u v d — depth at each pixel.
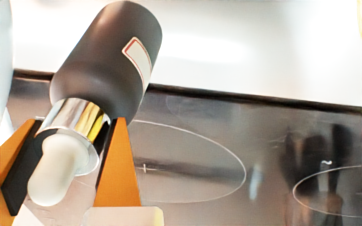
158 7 0.248
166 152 0.410
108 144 0.129
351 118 0.320
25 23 0.274
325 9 0.235
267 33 0.257
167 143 0.392
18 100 0.353
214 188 0.480
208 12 0.247
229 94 0.319
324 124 0.332
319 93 0.305
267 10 0.240
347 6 0.231
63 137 0.128
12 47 0.232
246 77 0.298
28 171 0.129
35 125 0.138
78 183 0.517
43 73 0.323
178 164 0.432
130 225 0.094
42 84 0.327
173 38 0.270
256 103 0.319
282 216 0.539
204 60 0.287
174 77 0.308
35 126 0.138
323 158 0.383
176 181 0.474
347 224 0.537
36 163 0.136
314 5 0.233
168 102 0.329
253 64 0.284
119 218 0.096
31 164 0.132
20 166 0.124
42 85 0.328
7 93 0.237
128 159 0.120
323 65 0.277
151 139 0.389
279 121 0.335
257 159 0.401
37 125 0.138
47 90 0.334
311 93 0.306
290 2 0.233
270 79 0.297
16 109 0.368
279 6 0.237
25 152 0.127
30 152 0.131
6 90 0.233
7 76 0.229
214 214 0.563
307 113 0.320
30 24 0.274
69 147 0.127
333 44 0.259
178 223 0.620
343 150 0.366
